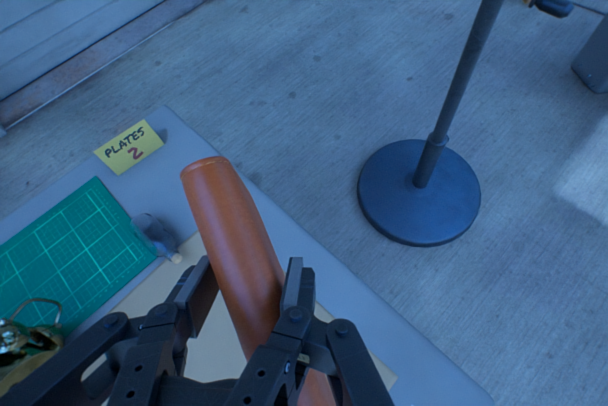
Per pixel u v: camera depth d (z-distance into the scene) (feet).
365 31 5.997
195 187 0.525
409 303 3.773
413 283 3.871
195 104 5.553
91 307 1.612
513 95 5.007
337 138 4.947
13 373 1.232
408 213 4.058
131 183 1.944
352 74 5.529
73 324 1.581
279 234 1.706
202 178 0.525
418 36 5.804
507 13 5.861
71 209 1.888
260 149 4.988
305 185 4.623
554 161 4.430
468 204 4.067
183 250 1.713
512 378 3.349
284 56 5.893
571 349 3.416
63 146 5.396
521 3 5.947
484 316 3.637
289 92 5.475
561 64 5.199
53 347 1.537
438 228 3.959
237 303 0.491
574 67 5.057
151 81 5.921
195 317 0.493
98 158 2.057
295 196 4.557
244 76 5.753
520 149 4.564
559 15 1.865
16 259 1.773
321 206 4.449
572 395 3.238
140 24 6.749
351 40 5.921
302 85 5.521
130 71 6.101
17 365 1.225
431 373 1.357
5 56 5.689
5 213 4.888
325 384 0.630
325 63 5.712
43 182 5.090
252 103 5.440
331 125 5.071
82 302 1.628
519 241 3.981
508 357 3.436
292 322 0.424
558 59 5.253
